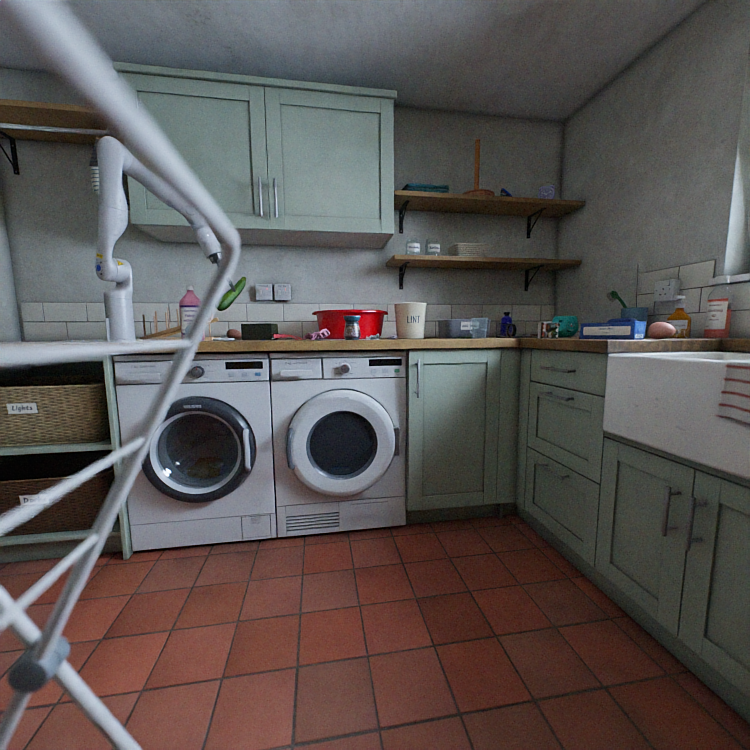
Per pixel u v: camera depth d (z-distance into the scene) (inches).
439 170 83.26
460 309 87.79
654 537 41.27
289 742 32.73
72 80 5.07
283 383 61.38
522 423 66.83
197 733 33.53
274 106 65.14
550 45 63.42
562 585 52.73
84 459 71.90
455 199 76.43
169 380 15.62
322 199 68.70
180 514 61.23
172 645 43.05
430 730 33.62
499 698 36.51
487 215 86.40
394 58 66.14
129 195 63.12
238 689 37.66
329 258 81.65
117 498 15.90
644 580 42.72
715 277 54.90
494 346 64.75
